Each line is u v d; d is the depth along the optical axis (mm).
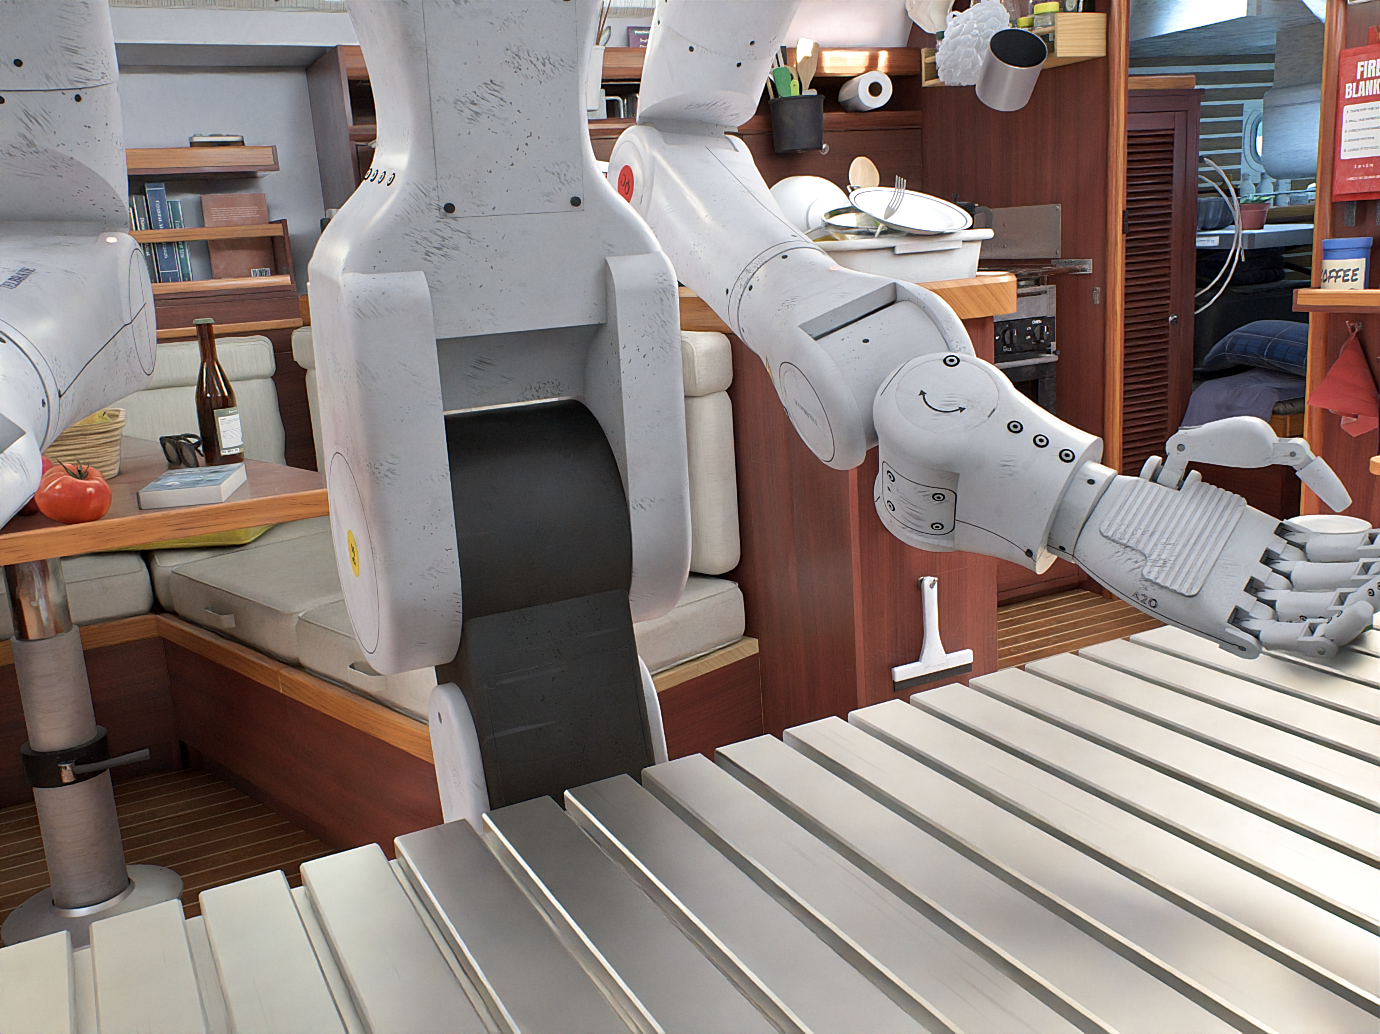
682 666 2071
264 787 2317
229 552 2645
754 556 2147
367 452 688
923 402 667
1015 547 669
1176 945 513
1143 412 3611
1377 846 581
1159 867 573
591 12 692
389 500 694
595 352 772
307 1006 512
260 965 544
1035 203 3371
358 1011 521
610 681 772
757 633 2181
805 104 3386
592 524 754
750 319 801
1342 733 701
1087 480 650
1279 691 775
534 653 753
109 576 2516
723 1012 488
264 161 3065
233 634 2340
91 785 2009
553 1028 486
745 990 518
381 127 731
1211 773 663
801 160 3578
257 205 3253
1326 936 514
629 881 591
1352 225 2555
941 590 2089
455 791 770
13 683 2446
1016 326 3241
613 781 700
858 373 708
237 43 2938
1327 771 657
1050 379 3315
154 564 2613
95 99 658
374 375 677
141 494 1660
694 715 2092
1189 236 3563
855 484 1900
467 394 764
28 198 678
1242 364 3858
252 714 2290
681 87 887
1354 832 594
